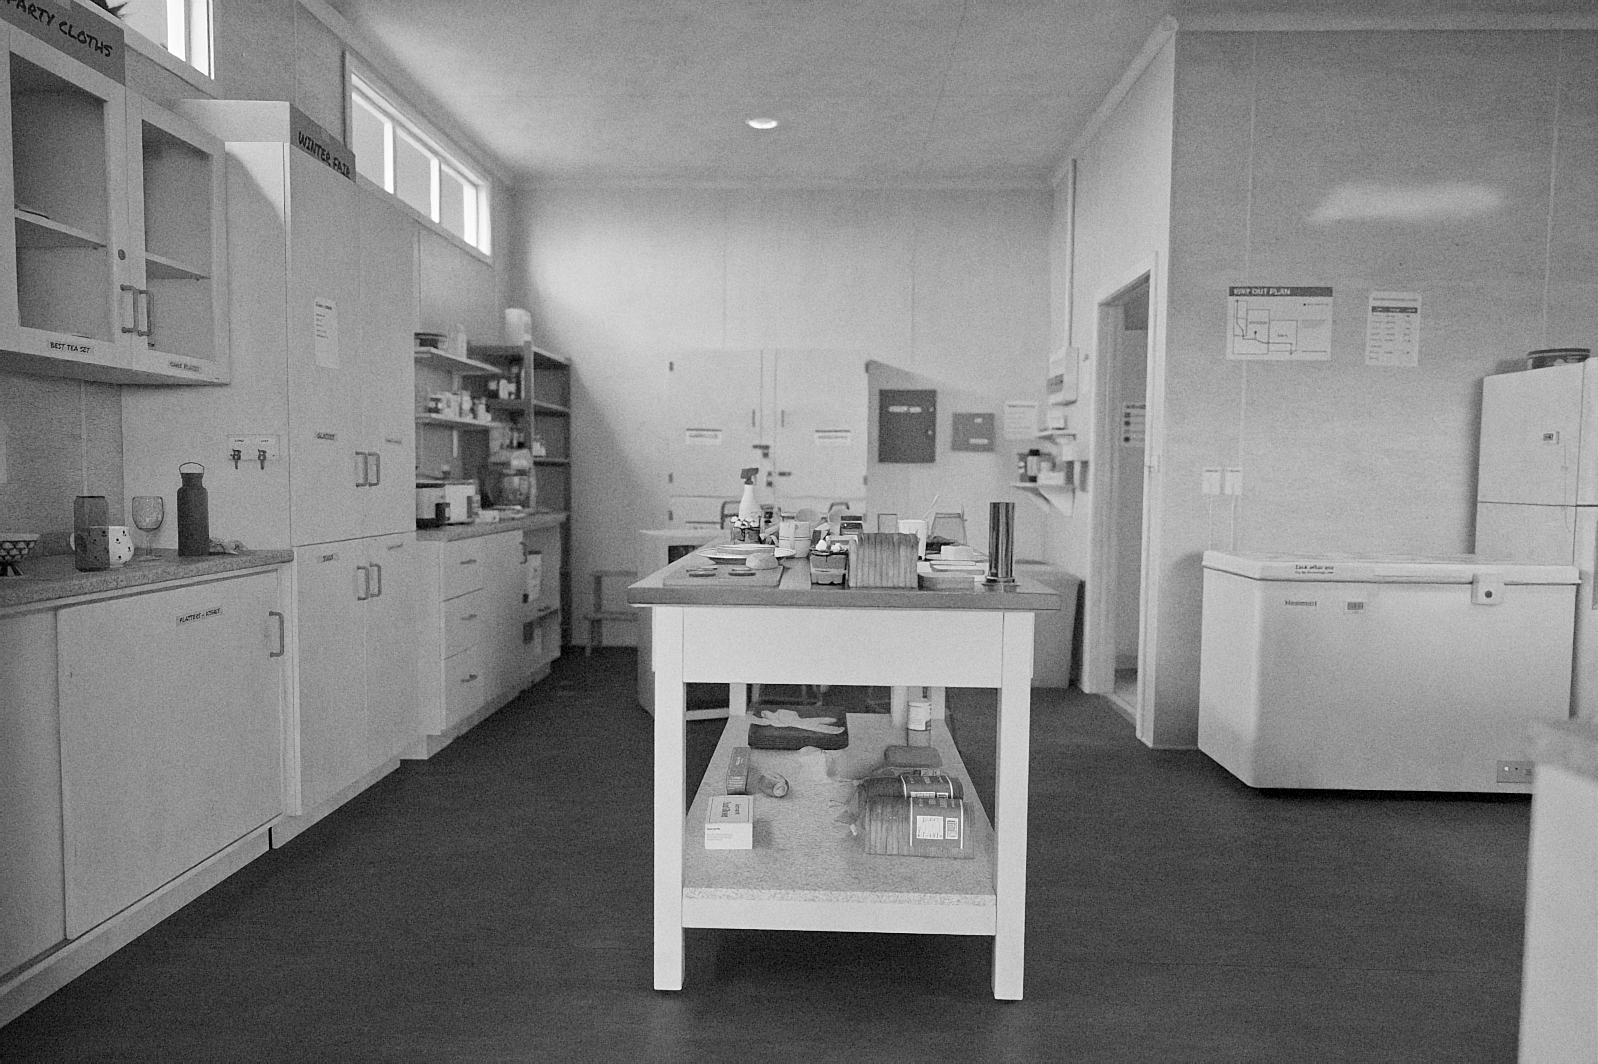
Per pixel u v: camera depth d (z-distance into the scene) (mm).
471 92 5148
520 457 5516
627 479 6787
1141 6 4129
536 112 5425
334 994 2267
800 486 6300
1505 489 4076
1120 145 5039
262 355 3046
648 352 6733
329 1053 2038
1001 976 2248
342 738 3383
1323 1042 2117
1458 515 4312
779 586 2218
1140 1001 2274
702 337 6715
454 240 5693
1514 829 3427
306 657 3145
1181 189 4274
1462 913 2756
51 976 2253
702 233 6676
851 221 6639
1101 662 5486
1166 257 4306
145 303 2663
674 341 6723
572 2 4149
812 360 6253
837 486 6292
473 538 4401
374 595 3572
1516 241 4239
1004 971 2248
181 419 3066
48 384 2788
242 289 3037
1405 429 4299
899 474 6722
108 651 2342
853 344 6684
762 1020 2178
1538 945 1032
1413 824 3466
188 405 3063
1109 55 4612
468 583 4347
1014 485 6507
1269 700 3682
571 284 6725
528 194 6701
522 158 6226
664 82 4988
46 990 2239
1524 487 3964
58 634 2208
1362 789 3691
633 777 3903
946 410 6688
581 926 2619
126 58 3077
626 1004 2238
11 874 2101
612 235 6697
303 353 3103
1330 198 4255
